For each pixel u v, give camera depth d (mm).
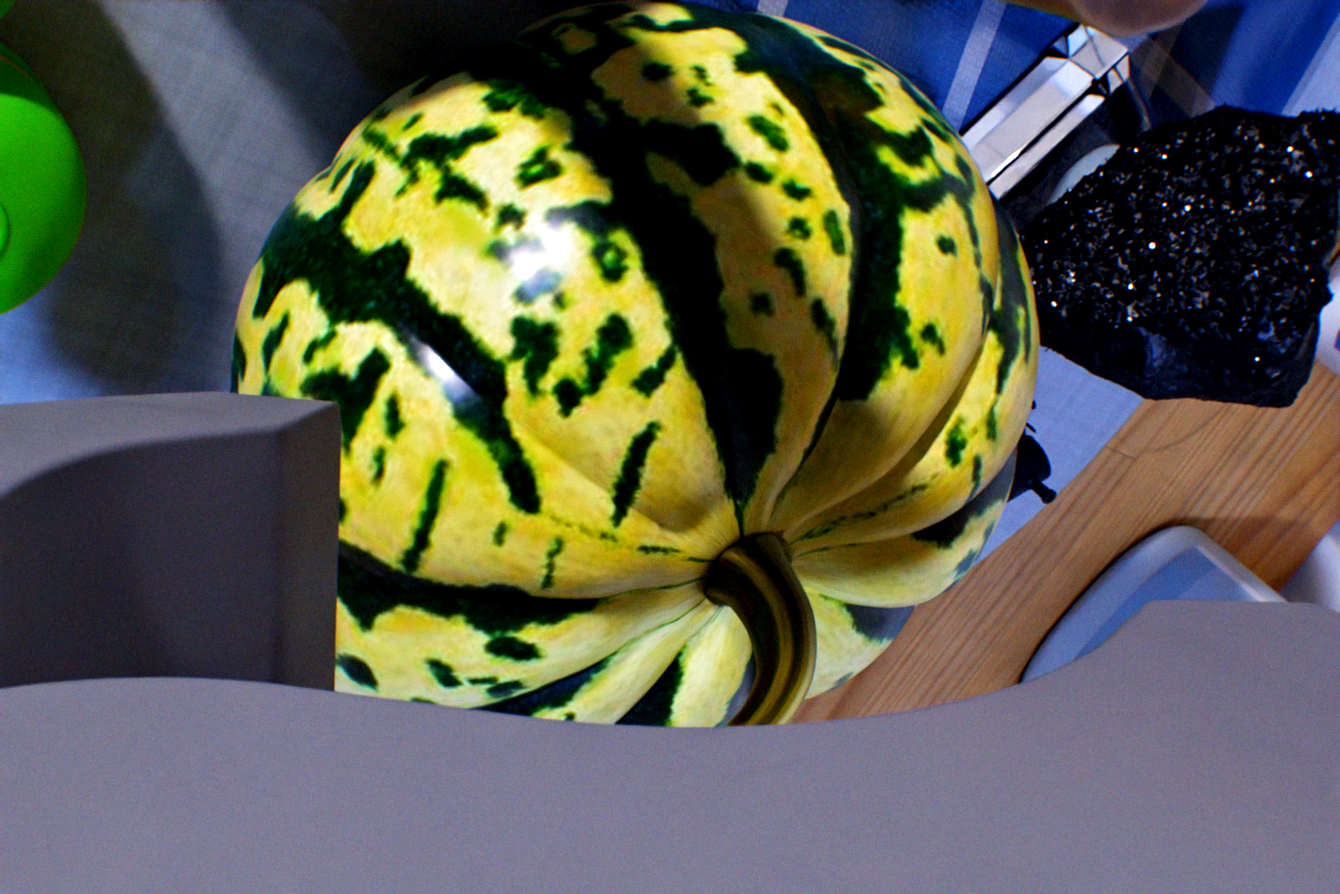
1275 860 73
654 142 202
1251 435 515
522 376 198
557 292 197
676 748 77
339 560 211
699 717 246
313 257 211
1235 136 294
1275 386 287
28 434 114
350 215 211
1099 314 296
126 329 255
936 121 227
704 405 206
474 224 199
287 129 249
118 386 260
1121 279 295
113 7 225
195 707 77
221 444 124
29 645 106
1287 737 88
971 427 228
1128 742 83
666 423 203
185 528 122
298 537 141
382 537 205
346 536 207
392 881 65
